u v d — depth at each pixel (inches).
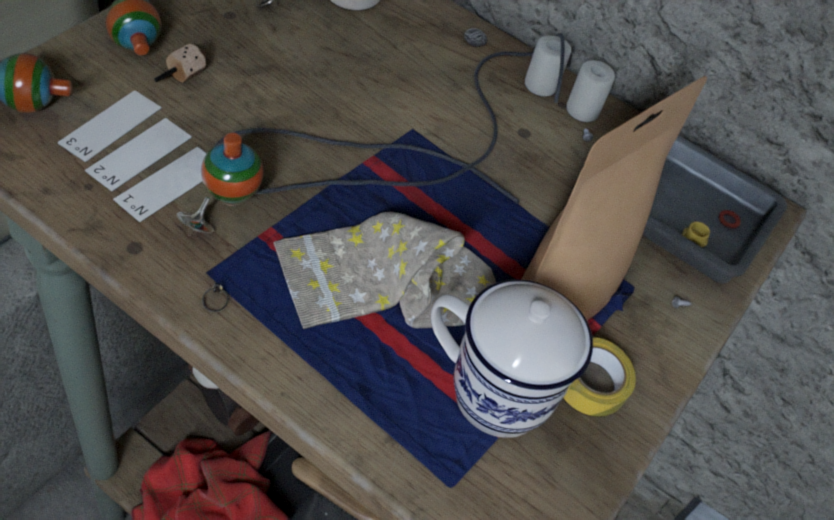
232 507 48.28
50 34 42.33
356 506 50.51
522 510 24.92
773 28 31.36
